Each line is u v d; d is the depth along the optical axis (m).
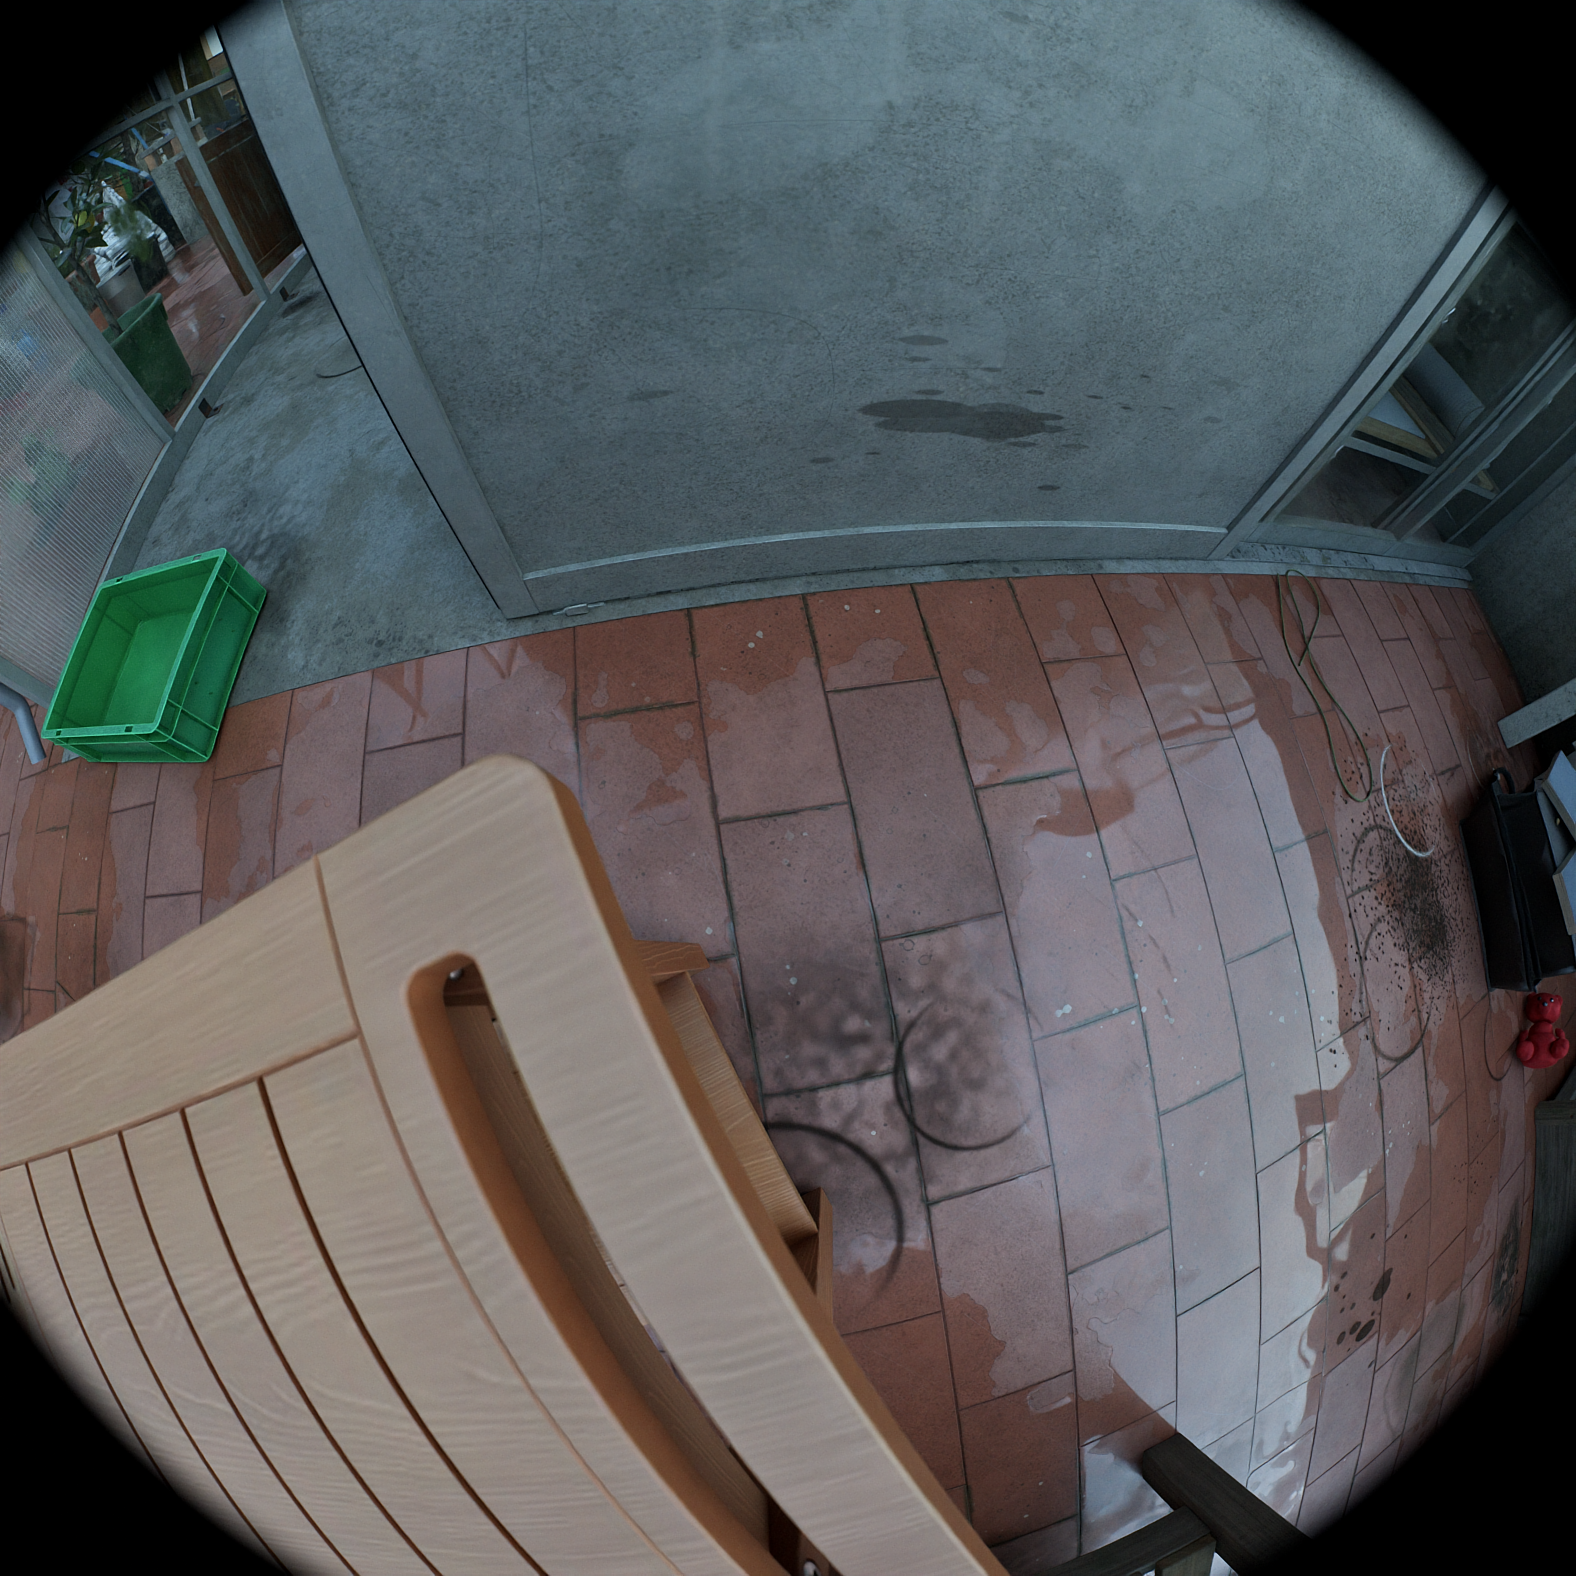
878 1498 0.086
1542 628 0.724
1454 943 0.602
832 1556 0.079
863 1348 0.456
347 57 0.135
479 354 0.383
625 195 0.291
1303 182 0.234
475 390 0.414
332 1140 0.124
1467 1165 0.463
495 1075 0.186
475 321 0.355
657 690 0.696
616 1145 0.123
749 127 0.256
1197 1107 0.543
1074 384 0.497
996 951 0.607
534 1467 0.092
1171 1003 0.587
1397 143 0.152
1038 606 0.760
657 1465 0.095
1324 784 0.690
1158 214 0.306
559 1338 0.108
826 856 0.637
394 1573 0.063
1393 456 0.682
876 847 0.642
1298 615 0.798
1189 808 0.669
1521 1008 0.551
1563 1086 0.449
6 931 0.512
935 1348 0.454
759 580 0.749
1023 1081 0.560
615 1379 0.111
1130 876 0.639
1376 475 1.018
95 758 0.610
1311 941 0.610
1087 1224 0.501
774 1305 0.108
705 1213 0.117
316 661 0.701
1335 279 0.318
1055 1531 0.330
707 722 0.685
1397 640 0.809
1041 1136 0.539
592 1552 0.079
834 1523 0.084
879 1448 0.092
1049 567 0.785
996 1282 0.481
